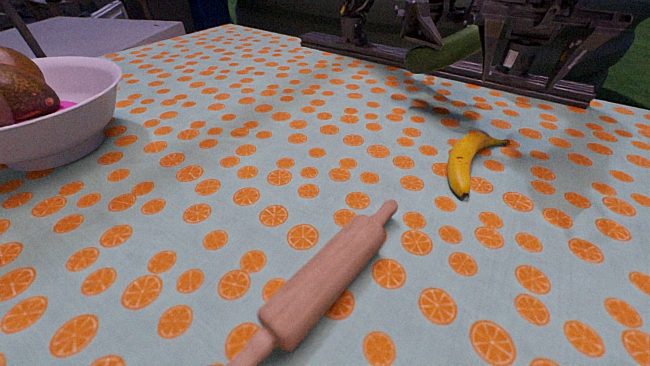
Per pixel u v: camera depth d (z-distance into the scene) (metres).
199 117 0.498
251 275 0.270
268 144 0.438
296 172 0.388
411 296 0.257
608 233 0.316
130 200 0.343
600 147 0.446
